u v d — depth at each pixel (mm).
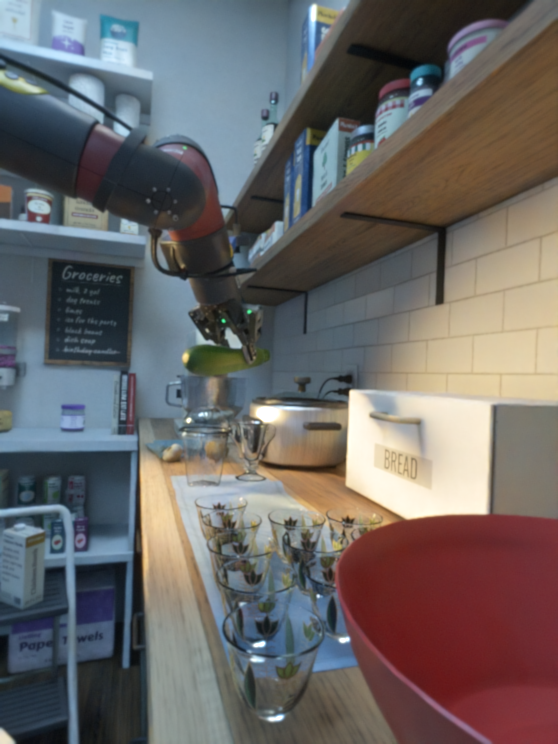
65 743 1385
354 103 1142
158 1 2093
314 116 1206
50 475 1881
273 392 2220
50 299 1958
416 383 1090
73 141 462
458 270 962
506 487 534
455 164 718
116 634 1965
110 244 1859
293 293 1885
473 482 551
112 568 1969
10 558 1271
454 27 885
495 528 335
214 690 308
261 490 829
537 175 744
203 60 2153
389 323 1218
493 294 864
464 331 936
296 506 749
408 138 663
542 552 328
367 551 280
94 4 2016
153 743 270
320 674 329
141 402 2084
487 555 328
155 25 2090
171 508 714
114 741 1399
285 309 2090
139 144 488
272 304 2197
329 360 1588
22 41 1701
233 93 2195
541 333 757
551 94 537
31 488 1816
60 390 1987
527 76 507
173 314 2122
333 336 1564
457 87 562
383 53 957
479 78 526
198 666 332
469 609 308
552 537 330
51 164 468
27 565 1254
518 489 539
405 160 711
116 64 1761
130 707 1543
